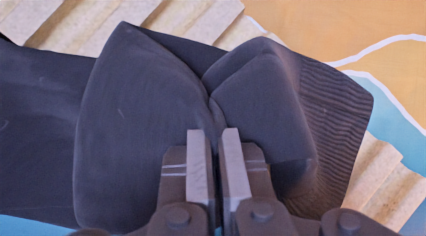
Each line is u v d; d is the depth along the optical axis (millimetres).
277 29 214
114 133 140
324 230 81
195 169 100
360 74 228
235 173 99
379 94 232
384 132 235
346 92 180
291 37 217
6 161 179
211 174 98
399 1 230
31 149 181
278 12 214
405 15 232
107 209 153
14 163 180
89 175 151
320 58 222
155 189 148
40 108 170
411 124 239
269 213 83
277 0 213
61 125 174
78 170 153
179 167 107
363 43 227
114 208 153
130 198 151
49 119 173
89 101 144
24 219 193
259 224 82
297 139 129
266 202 86
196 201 89
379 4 227
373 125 233
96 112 142
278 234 80
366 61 228
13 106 170
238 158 105
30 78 157
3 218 190
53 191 190
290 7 215
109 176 148
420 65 237
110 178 149
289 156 127
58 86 155
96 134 144
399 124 237
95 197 153
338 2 221
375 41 229
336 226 83
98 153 146
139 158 141
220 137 114
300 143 129
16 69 156
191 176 97
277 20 214
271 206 85
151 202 151
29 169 183
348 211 87
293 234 80
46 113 171
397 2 230
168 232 78
